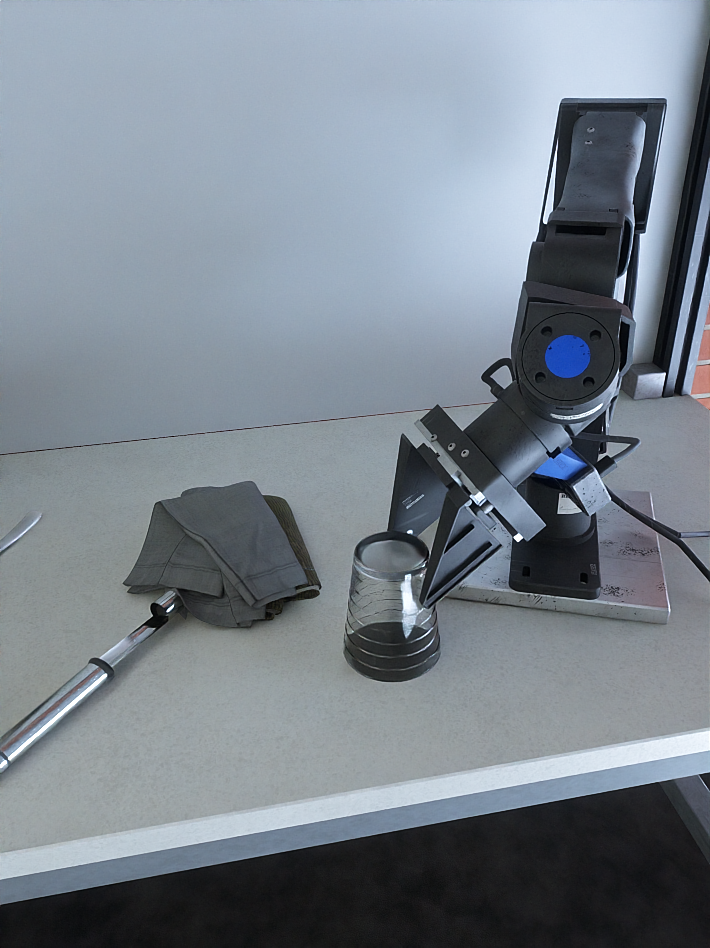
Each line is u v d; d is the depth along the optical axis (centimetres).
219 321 91.2
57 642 65.7
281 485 86.6
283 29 77.9
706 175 89.3
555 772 55.4
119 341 90.2
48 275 85.2
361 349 96.3
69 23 74.4
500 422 54.8
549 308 47.7
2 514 82.8
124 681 61.6
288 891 122.5
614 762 56.1
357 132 83.9
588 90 86.2
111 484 87.6
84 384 91.9
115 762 54.9
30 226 82.5
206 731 57.1
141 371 92.4
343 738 56.3
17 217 81.8
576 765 55.4
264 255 88.5
